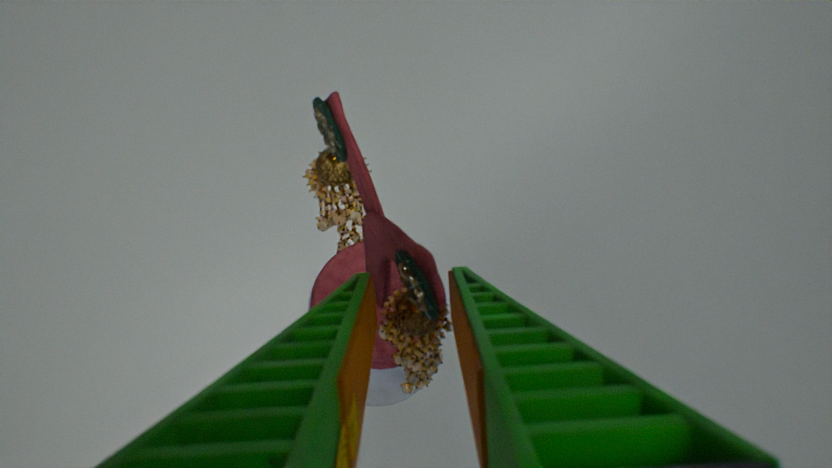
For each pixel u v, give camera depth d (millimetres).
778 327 606
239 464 70
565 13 611
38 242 543
